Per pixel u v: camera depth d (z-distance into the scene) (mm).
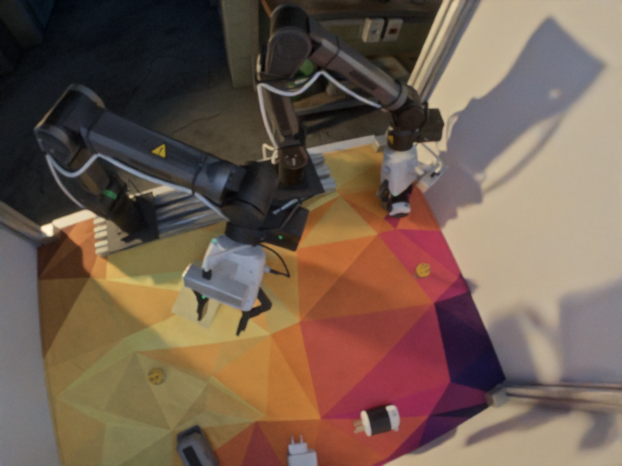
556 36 346
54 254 680
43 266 664
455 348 686
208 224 745
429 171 632
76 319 627
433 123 581
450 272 762
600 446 302
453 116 633
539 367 547
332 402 620
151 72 2059
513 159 511
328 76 469
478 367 670
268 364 641
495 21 436
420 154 803
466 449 491
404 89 515
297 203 427
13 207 1539
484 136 564
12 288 547
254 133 1885
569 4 308
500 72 471
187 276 393
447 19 495
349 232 781
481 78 518
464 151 636
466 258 731
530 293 545
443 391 643
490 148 559
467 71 545
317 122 1964
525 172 492
